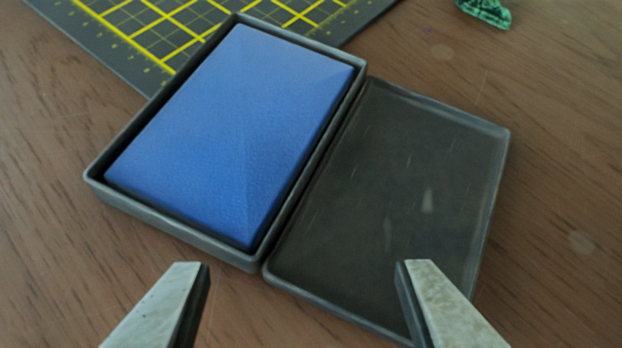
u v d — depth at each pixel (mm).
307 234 162
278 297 153
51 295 148
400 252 162
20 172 174
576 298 161
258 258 142
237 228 149
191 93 179
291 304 152
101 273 153
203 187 156
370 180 178
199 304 94
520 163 195
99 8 228
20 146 181
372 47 231
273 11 237
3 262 153
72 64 209
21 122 188
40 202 167
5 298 146
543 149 200
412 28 243
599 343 152
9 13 227
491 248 170
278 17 234
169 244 161
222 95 180
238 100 180
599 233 177
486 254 168
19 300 146
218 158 163
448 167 185
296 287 145
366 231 165
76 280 151
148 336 79
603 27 258
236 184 158
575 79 229
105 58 208
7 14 227
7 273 151
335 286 152
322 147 169
